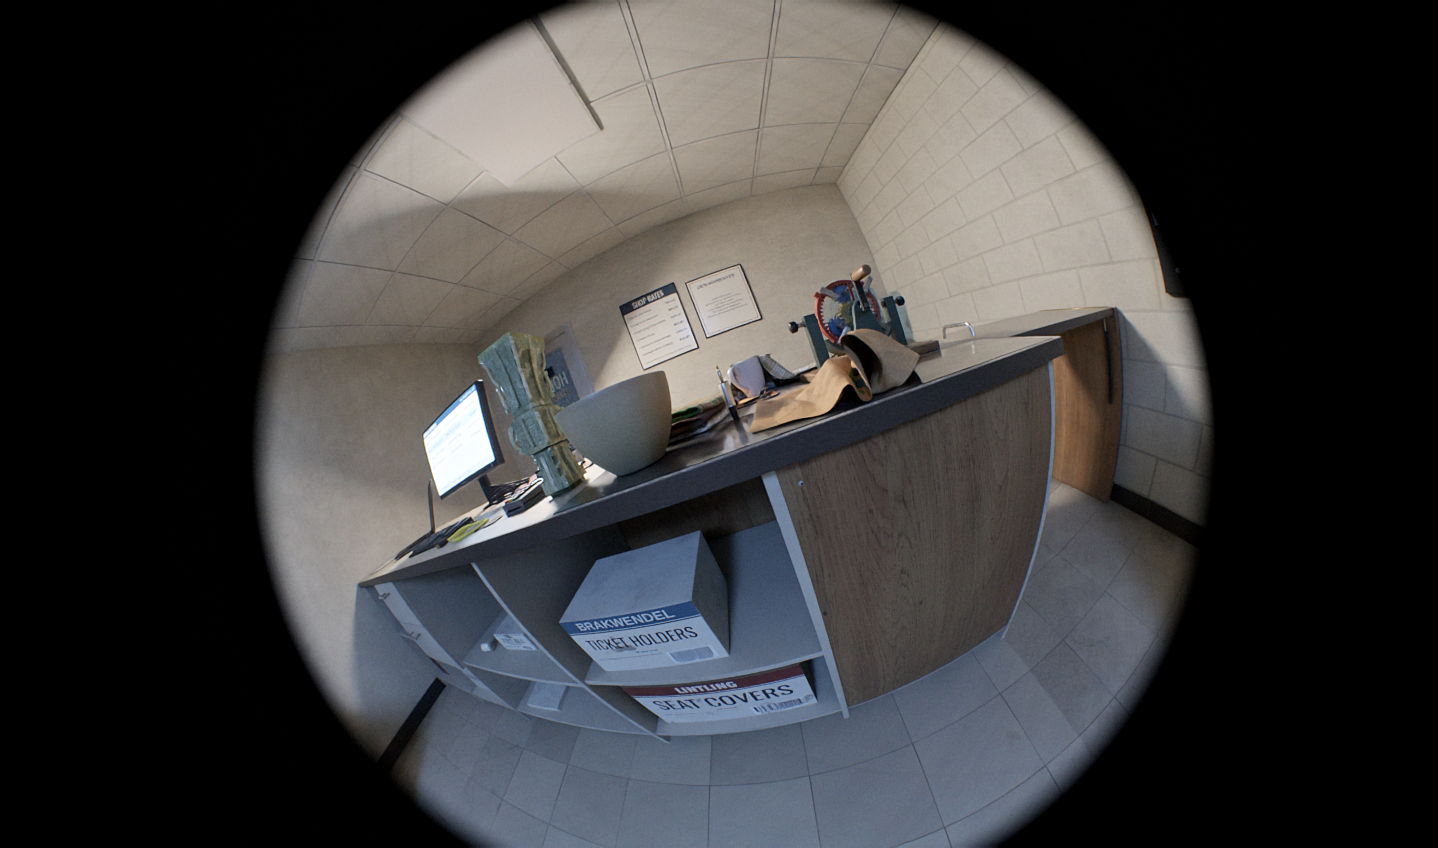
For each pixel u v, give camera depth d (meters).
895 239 1.605
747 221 1.954
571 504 0.339
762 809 0.327
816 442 0.292
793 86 0.620
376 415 0.953
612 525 0.976
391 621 0.645
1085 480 0.671
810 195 1.859
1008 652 0.451
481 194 0.672
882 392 0.310
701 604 0.499
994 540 0.380
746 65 0.457
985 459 0.335
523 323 2.148
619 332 2.219
